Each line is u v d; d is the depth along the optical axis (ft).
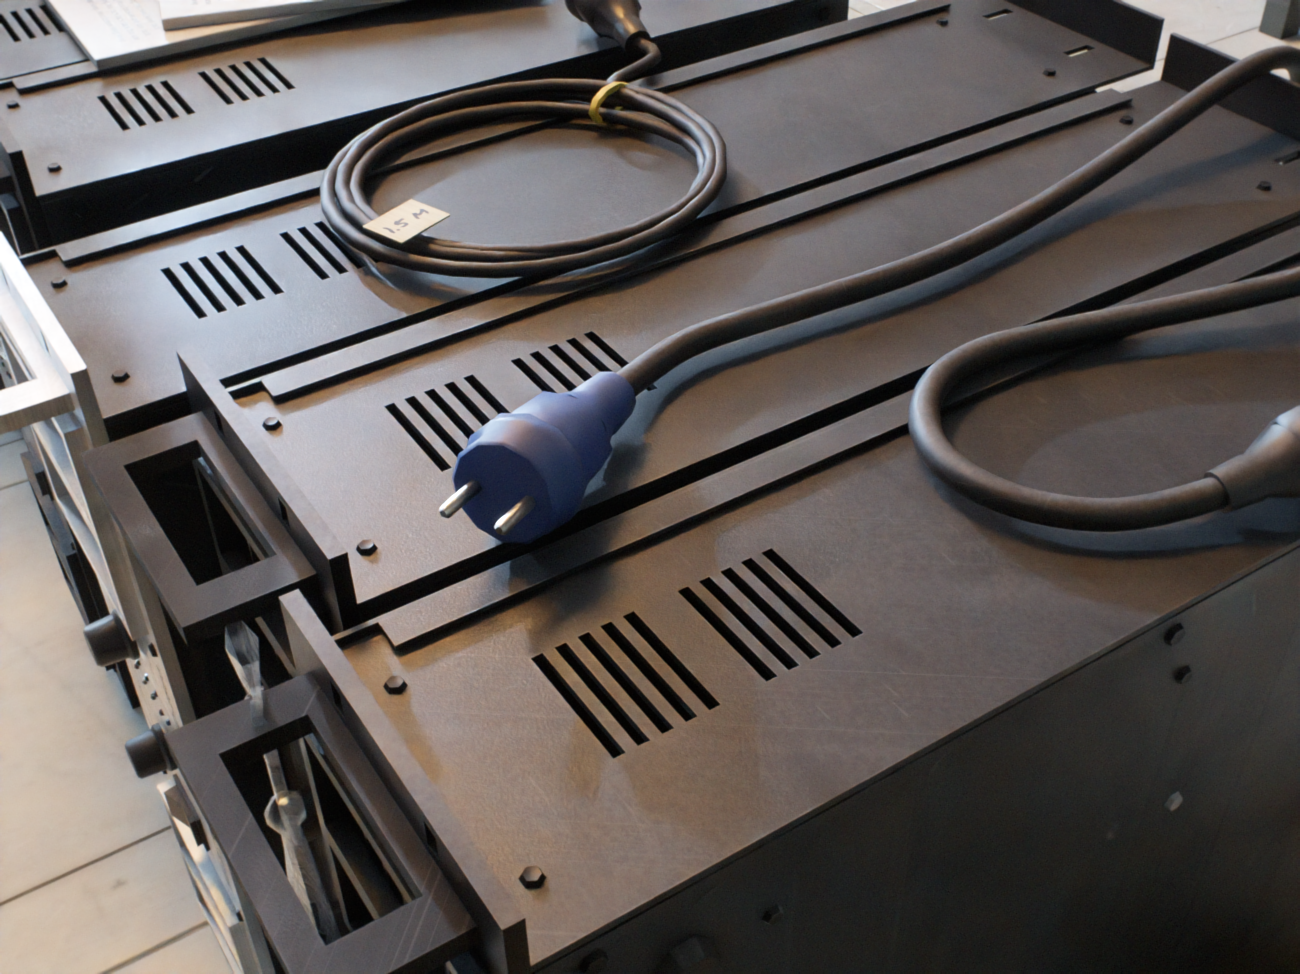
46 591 3.906
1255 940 2.405
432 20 2.808
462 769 1.400
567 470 1.568
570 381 1.889
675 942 1.351
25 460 3.336
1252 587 1.632
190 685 2.156
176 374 1.914
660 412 1.833
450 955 1.244
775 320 1.930
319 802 1.568
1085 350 1.922
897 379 1.882
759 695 1.467
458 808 1.365
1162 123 2.246
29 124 2.490
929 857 1.551
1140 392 1.848
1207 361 1.898
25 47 2.741
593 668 1.499
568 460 1.566
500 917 1.177
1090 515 1.607
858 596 1.573
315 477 1.745
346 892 1.675
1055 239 2.141
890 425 1.786
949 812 1.519
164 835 3.287
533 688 1.479
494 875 1.208
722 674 1.489
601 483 1.727
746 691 1.471
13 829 3.306
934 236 2.153
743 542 1.643
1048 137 2.391
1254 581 1.627
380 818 1.330
